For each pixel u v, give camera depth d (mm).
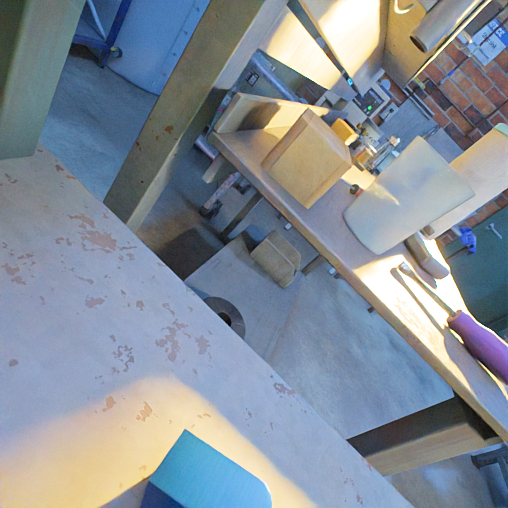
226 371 210
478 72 2156
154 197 390
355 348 2036
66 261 183
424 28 297
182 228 1630
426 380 2454
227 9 259
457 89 2229
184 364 192
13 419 126
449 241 2636
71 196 215
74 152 1454
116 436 145
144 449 150
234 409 195
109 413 149
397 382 2123
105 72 2136
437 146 2396
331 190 453
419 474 1653
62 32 163
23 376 137
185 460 131
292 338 1663
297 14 1901
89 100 1800
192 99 299
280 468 191
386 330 2548
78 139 1528
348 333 2099
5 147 190
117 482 135
